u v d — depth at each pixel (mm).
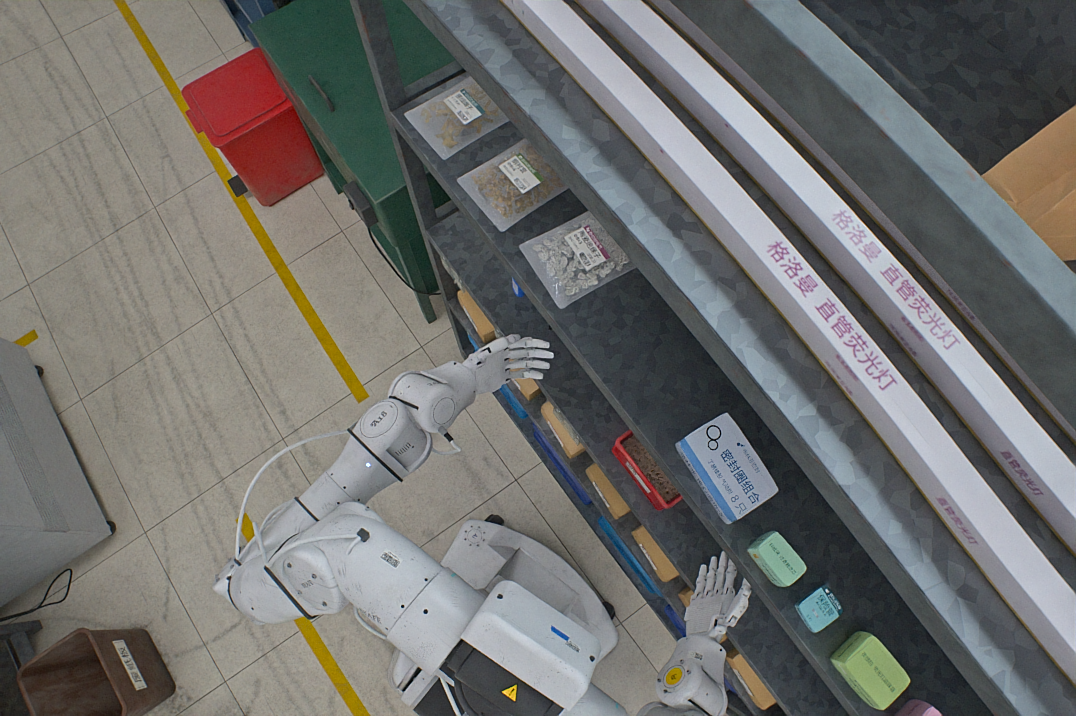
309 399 2243
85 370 2241
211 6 2804
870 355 467
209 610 2008
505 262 949
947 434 450
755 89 564
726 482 821
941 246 261
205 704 1917
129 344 2279
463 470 2189
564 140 552
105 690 1867
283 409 2228
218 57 2708
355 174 1531
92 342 2276
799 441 485
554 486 2185
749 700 1483
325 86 1613
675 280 515
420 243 2210
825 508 840
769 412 502
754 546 794
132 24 2759
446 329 2342
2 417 1965
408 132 998
